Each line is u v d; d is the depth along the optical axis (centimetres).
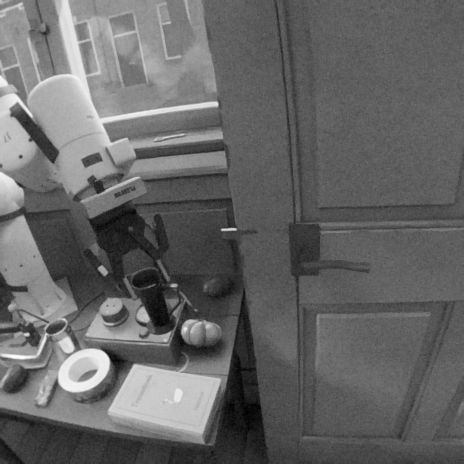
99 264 51.6
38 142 49.2
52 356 83.2
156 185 97.8
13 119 48.6
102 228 52.8
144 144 94.2
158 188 98.2
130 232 53.6
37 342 80.1
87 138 50.6
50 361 81.7
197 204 100.3
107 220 51.3
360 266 59.3
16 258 86.9
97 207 46.5
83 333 89.6
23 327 77.3
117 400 66.0
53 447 134.2
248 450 125.7
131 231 53.7
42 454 131.7
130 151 53.0
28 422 143.5
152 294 53.9
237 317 87.5
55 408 69.1
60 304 99.2
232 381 114.3
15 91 61.5
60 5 89.4
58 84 50.1
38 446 134.9
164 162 93.0
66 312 96.7
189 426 59.3
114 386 73.3
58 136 49.8
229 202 98.3
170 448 130.6
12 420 147.6
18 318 96.7
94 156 50.6
